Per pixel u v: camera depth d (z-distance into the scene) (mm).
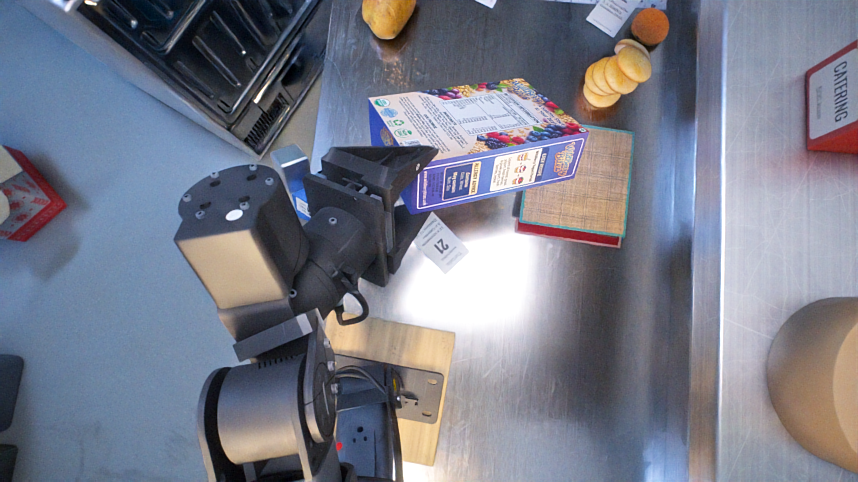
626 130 740
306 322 267
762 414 281
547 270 712
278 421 237
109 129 1669
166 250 1611
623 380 691
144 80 1178
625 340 698
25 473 1522
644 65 671
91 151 1659
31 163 1651
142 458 1524
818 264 292
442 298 708
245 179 270
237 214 243
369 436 480
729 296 290
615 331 700
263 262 248
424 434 667
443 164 414
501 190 469
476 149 424
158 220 1625
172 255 1609
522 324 702
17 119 1677
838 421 234
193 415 1540
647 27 742
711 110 319
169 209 1630
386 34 721
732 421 280
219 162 1650
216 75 1193
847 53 276
